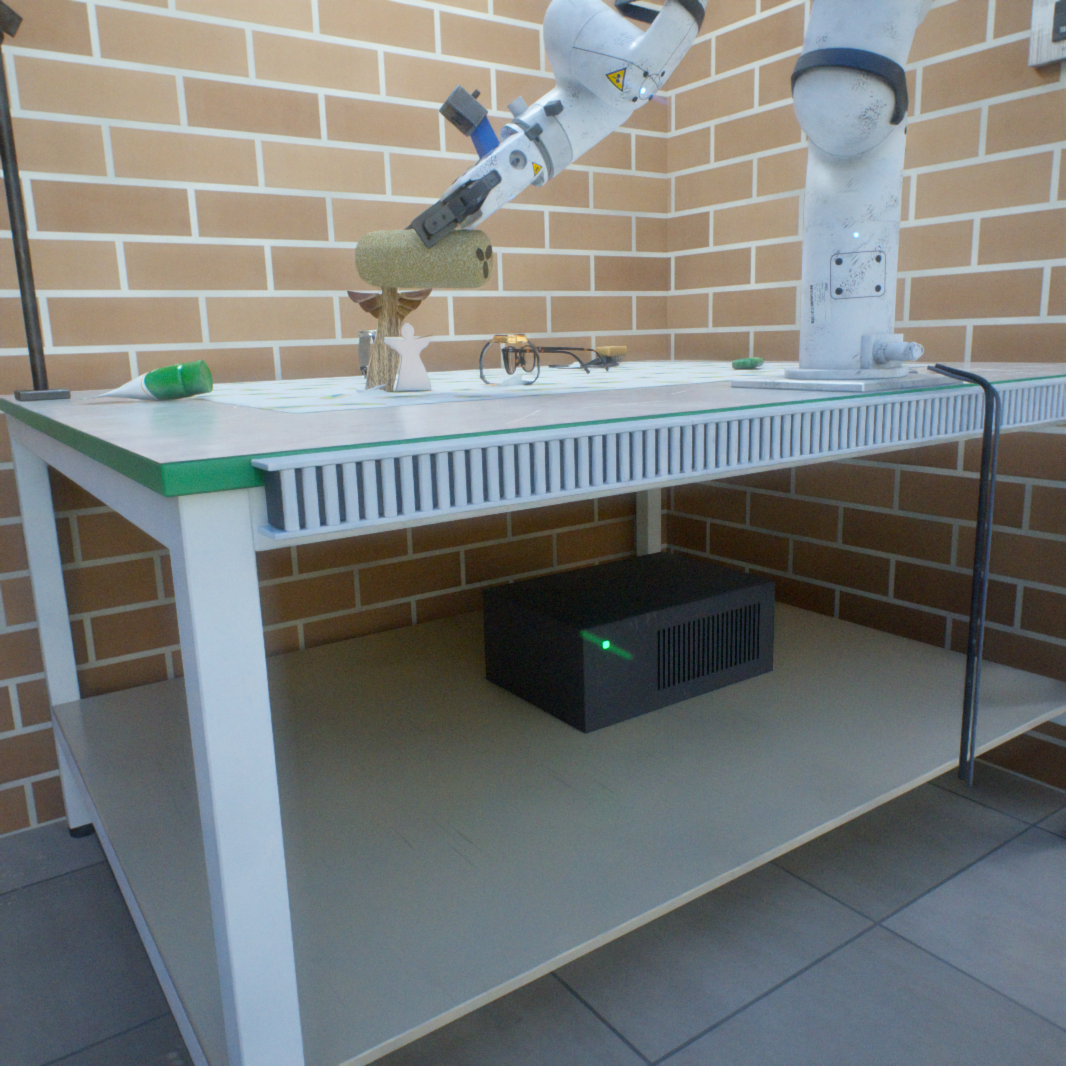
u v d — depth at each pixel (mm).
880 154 911
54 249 1393
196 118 1479
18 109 1339
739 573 1478
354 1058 701
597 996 1083
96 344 1446
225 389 1296
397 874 939
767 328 1884
